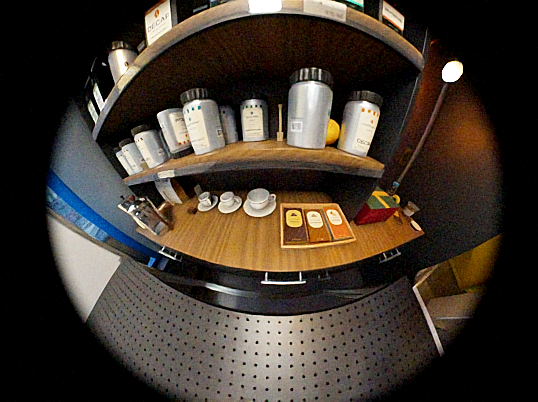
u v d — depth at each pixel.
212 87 0.187
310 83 0.090
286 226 0.315
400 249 0.364
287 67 0.135
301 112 0.127
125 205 0.164
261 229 0.332
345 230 0.287
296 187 0.499
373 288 0.196
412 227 0.248
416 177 0.291
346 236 0.268
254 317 0.125
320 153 0.161
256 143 0.221
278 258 0.252
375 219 0.300
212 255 0.243
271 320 0.122
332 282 0.726
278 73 0.165
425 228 0.223
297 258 0.250
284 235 0.300
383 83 0.080
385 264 0.451
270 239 0.302
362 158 0.161
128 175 0.203
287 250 0.271
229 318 0.116
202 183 0.485
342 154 0.160
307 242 0.286
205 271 0.790
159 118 0.117
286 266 0.233
